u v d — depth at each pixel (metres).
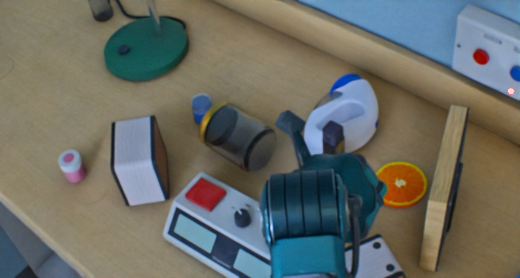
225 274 0.878
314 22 1.117
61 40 1.254
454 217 0.908
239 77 1.133
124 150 0.930
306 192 0.536
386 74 1.079
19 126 1.114
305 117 1.059
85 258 0.926
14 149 1.080
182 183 0.998
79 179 1.014
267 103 1.087
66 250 0.938
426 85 1.032
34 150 1.073
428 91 1.037
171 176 1.009
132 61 1.153
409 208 0.927
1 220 1.659
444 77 0.993
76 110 1.123
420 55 1.023
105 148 1.060
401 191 0.940
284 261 0.529
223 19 1.238
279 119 0.722
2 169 1.053
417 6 0.972
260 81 1.121
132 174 0.924
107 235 0.949
